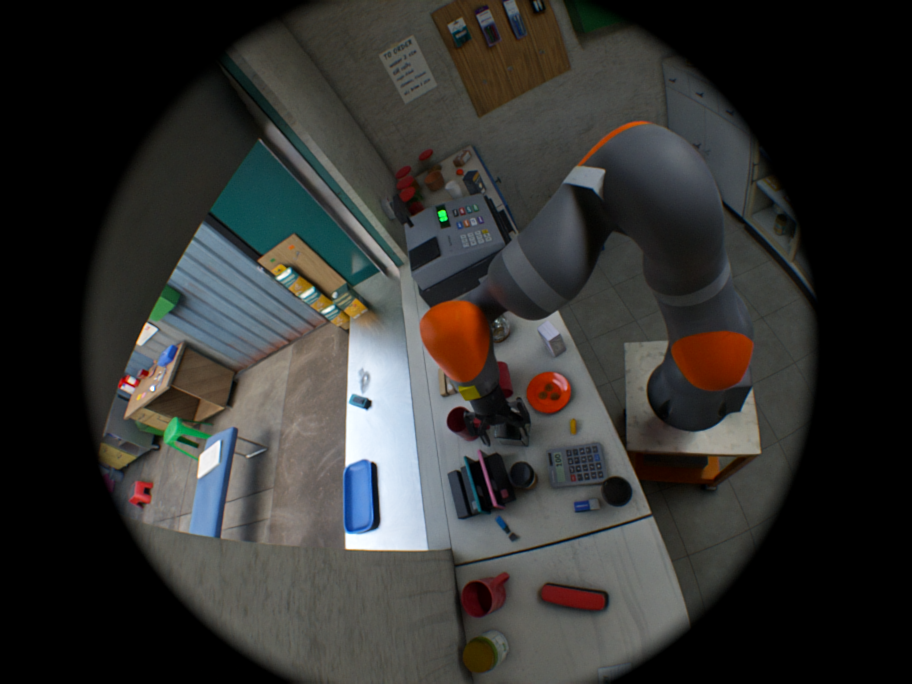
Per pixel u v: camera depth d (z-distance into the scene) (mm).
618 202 386
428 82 1679
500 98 1789
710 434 833
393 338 1408
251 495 2649
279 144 1152
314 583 461
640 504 717
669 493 1373
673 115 1891
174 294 2653
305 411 2846
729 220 1849
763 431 1286
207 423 3477
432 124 1866
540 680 613
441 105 1788
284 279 1647
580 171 445
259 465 2789
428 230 1325
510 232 1394
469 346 568
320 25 1358
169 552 303
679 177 321
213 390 3312
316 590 458
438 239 1260
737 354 533
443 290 1303
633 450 915
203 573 328
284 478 2562
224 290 2821
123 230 492
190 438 3656
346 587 511
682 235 350
